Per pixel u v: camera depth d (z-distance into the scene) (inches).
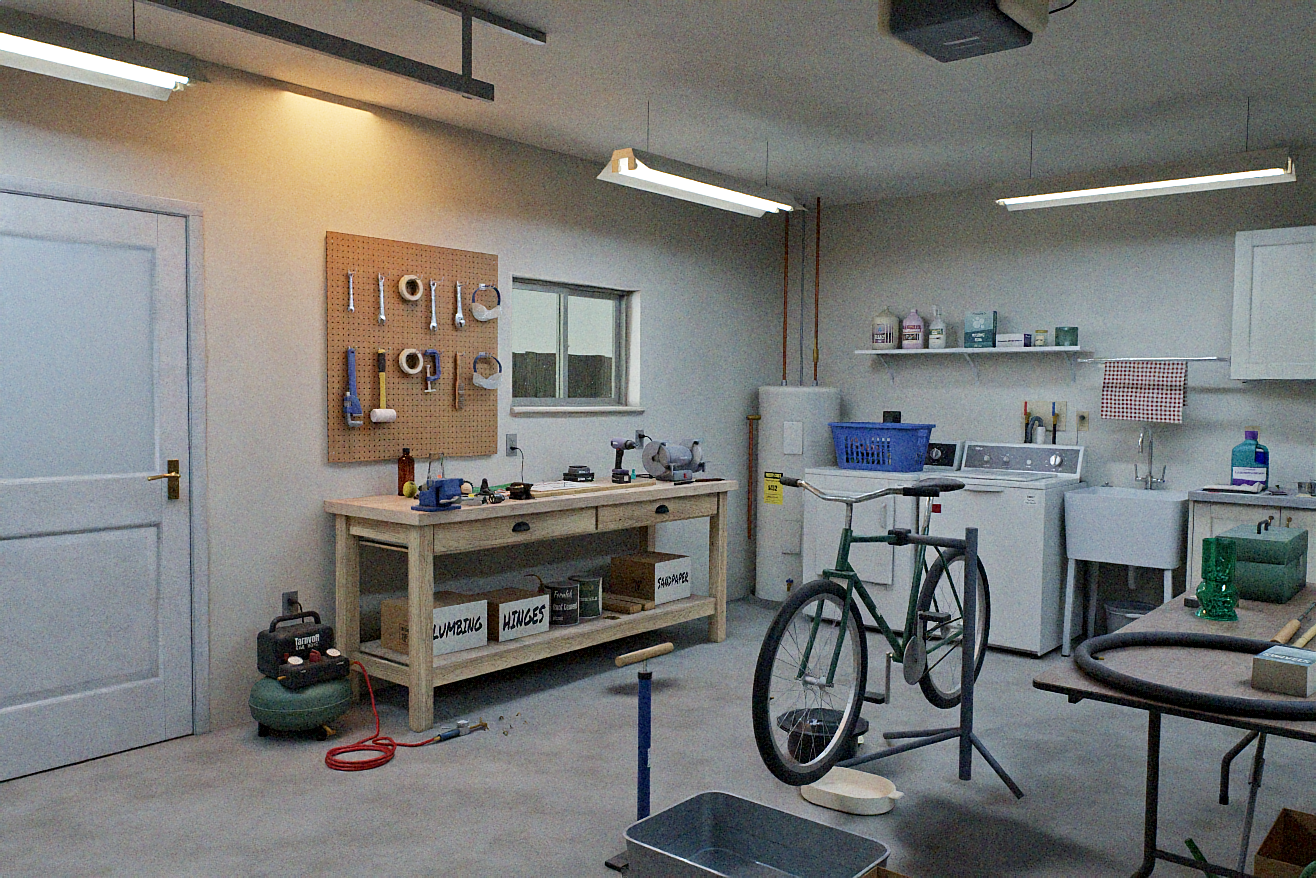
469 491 182.20
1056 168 221.63
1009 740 159.96
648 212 233.95
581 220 217.60
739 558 267.24
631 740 158.00
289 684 152.88
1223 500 189.85
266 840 121.73
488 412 199.14
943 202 249.02
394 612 171.86
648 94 169.81
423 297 186.28
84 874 112.76
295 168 166.96
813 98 171.03
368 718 167.08
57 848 119.01
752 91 167.45
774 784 140.92
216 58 153.70
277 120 164.23
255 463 163.86
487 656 171.12
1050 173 226.69
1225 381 211.38
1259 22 134.11
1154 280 219.36
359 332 176.39
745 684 188.97
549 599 192.08
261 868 114.64
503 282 201.81
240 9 106.70
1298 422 203.39
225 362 159.37
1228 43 142.20
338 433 174.10
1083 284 228.75
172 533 154.30
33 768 141.10
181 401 154.49
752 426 258.39
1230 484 203.36
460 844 121.25
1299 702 78.43
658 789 138.68
